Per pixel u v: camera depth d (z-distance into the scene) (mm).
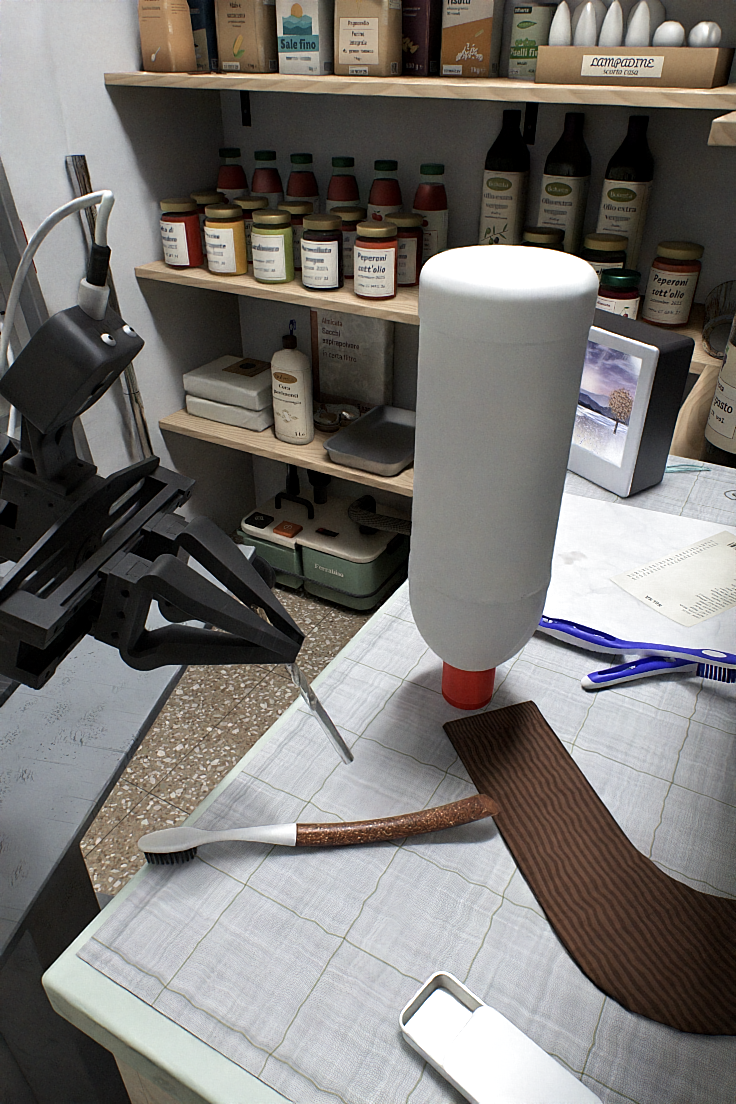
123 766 546
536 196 1546
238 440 1802
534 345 336
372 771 449
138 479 399
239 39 1488
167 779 1529
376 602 1955
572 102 1127
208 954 359
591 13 1167
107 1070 969
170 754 1582
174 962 356
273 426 1869
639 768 453
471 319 333
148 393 1842
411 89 1228
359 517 1837
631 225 1399
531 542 397
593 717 486
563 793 431
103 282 306
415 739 470
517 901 382
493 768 446
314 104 1678
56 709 583
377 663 528
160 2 1440
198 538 366
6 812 505
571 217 1443
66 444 348
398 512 2032
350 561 1870
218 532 378
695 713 491
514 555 397
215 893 385
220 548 372
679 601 586
